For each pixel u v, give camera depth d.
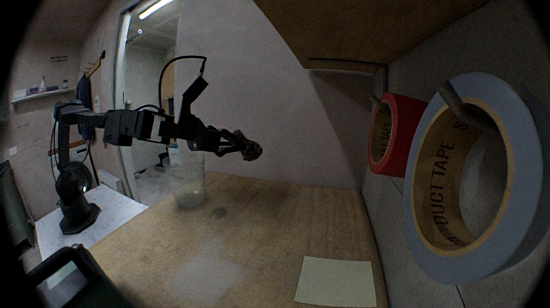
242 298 0.192
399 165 0.153
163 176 2.455
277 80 0.532
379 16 0.134
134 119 0.218
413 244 0.077
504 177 0.051
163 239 0.283
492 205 0.059
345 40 0.228
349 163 0.547
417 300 0.109
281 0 0.130
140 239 0.262
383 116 0.212
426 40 0.150
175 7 1.271
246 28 0.502
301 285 0.220
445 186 0.090
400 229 0.218
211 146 0.266
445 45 0.113
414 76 0.205
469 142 0.077
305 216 0.411
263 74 0.537
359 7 0.126
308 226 0.373
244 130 0.608
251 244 0.312
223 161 0.668
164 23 1.563
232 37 0.522
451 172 0.090
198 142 0.261
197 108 0.635
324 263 0.264
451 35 0.097
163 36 1.958
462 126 0.071
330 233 0.347
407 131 0.138
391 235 0.245
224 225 0.362
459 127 0.073
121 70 0.859
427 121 0.088
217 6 0.496
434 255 0.054
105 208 0.395
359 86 0.474
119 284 0.141
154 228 0.307
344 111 0.507
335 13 0.148
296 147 0.577
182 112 0.272
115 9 0.623
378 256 0.265
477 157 0.085
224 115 0.612
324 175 0.579
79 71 1.021
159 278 0.190
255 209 0.435
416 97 0.206
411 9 0.099
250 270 0.249
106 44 0.728
